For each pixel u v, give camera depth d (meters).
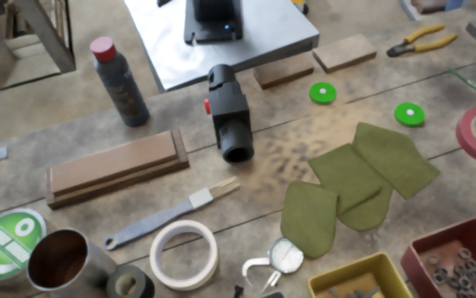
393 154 0.594
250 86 0.707
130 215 0.571
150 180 0.604
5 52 2.189
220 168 0.608
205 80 0.749
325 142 0.623
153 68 1.081
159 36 0.809
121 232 0.546
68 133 0.673
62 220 0.574
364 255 0.512
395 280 0.438
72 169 0.586
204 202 0.560
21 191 0.610
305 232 0.533
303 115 0.659
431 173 0.573
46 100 1.941
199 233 0.543
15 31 2.240
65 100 1.931
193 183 0.596
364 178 0.572
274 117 0.661
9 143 0.669
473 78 0.680
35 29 1.791
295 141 0.627
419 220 0.535
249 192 0.580
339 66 0.705
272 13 0.827
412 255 0.449
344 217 0.542
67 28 2.279
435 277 0.475
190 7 0.845
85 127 0.678
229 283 0.503
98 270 0.451
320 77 0.708
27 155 0.651
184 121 0.670
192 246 0.536
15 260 0.493
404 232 0.527
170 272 0.517
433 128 0.624
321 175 0.581
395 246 0.516
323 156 0.604
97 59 0.547
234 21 0.805
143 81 1.971
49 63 2.106
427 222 0.533
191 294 0.499
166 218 0.552
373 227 0.532
